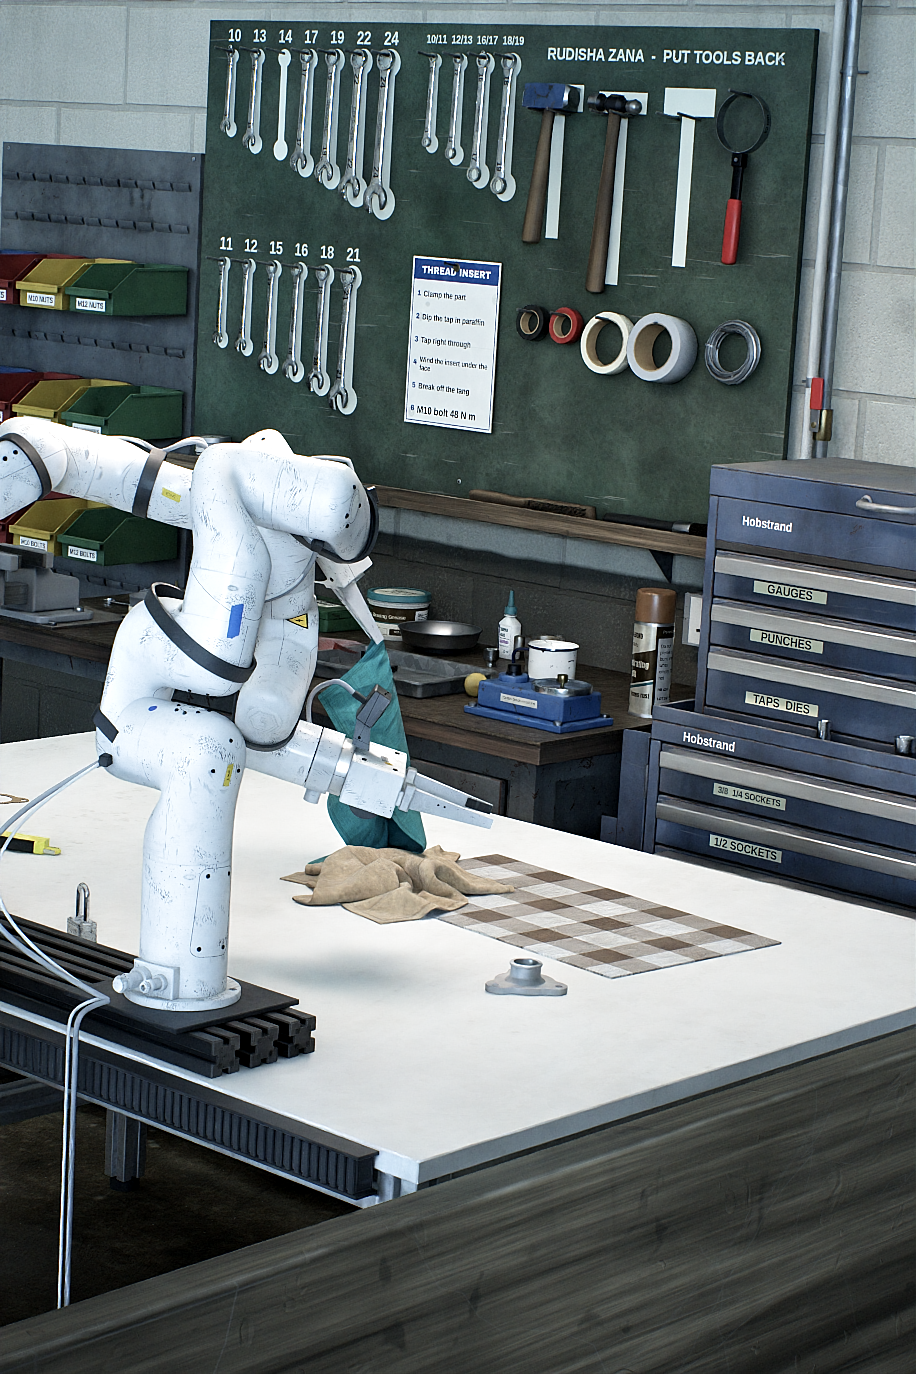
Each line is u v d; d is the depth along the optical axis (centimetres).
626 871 398.0
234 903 369.3
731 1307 87.2
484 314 509.3
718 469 428.7
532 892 382.3
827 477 420.6
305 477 308.3
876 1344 93.8
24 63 592.6
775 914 379.3
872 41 455.4
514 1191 78.4
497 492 507.7
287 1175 292.2
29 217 592.9
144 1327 68.6
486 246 508.3
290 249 540.8
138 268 552.5
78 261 576.5
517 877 389.9
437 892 374.7
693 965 352.5
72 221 584.2
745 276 471.5
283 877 383.0
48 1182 489.0
